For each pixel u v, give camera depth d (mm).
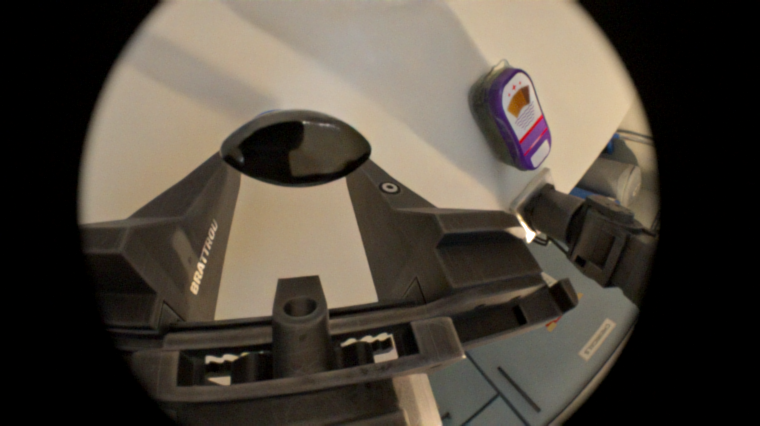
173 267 60
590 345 617
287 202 220
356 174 108
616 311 626
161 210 65
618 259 204
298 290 53
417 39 212
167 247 57
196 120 173
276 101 190
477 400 706
